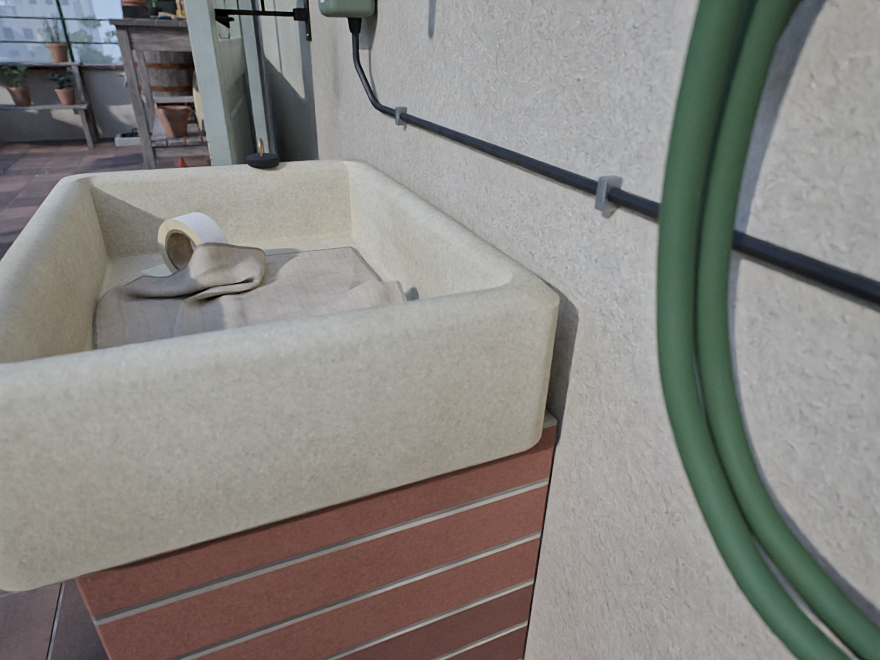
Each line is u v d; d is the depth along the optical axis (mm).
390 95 816
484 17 537
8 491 318
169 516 367
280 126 1828
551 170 460
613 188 399
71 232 575
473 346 406
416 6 678
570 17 423
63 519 339
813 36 265
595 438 485
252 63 2771
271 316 605
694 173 237
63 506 335
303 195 823
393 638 575
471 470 509
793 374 304
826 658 226
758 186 304
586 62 415
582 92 424
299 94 1443
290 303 636
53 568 351
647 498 435
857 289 255
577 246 463
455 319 394
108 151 4167
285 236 839
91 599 407
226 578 450
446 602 584
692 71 222
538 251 519
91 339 561
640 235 393
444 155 676
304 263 749
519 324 415
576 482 526
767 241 300
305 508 411
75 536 347
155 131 3308
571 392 508
